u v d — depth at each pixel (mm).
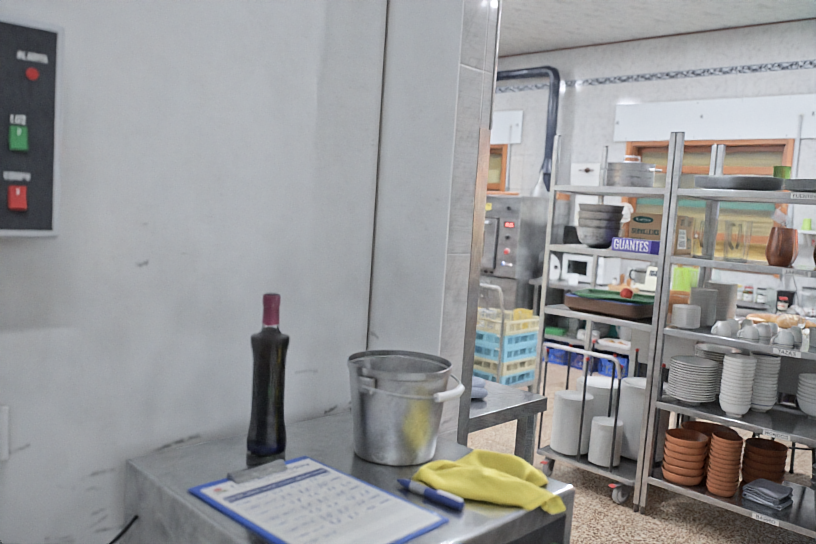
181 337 1214
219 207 1239
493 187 8021
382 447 1181
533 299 6899
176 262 1192
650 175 3520
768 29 5817
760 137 5867
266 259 1323
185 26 1154
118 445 1153
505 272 6719
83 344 1093
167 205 1168
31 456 1054
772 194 2901
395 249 1472
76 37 1033
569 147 7232
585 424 3674
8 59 896
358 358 1293
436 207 1386
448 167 1361
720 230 6316
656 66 6536
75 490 1109
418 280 1426
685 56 6335
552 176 3670
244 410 1326
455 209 1394
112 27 1069
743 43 5967
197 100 1185
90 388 1109
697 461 3225
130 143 1111
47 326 1051
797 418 3126
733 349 3480
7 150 908
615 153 6862
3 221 914
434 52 1380
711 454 3198
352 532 924
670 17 5887
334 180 1419
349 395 1516
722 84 6105
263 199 1303
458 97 1363
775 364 3139
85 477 1118
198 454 1179
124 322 1138
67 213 1054
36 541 1073
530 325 5352
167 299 1188
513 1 5766
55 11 1007
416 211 1426
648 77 6596
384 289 1499
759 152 6053
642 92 6643
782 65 5748
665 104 6458
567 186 3609
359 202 1474
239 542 891
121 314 1133
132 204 1125
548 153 7179
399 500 1036
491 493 1056
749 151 6057
